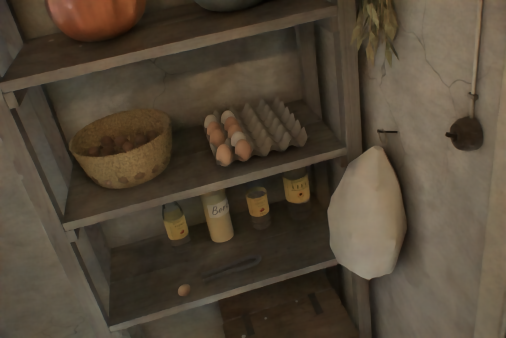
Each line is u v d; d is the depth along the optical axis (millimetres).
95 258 1594
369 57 983
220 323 1868
